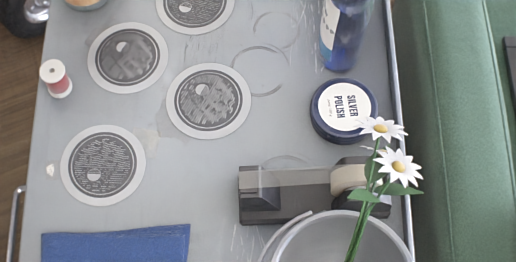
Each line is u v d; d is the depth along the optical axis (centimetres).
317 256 76.0
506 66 138.6
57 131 85.6
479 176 111.8
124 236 79.8
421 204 121.8
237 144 85.2
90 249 79.1
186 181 83.3
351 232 70.8
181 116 86.3
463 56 120.4
